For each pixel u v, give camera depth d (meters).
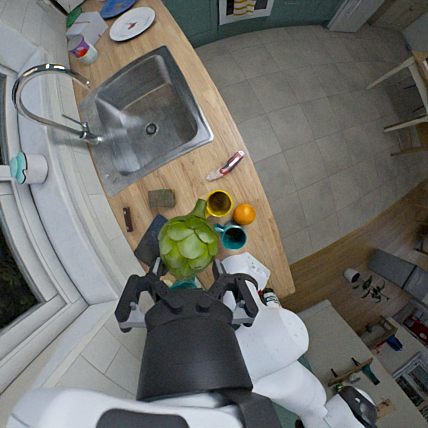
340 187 1.327
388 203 1.324
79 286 0.373
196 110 0.436
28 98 0.240
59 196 0.310
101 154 0.472
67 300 0.324
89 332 0.243
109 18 0.319
